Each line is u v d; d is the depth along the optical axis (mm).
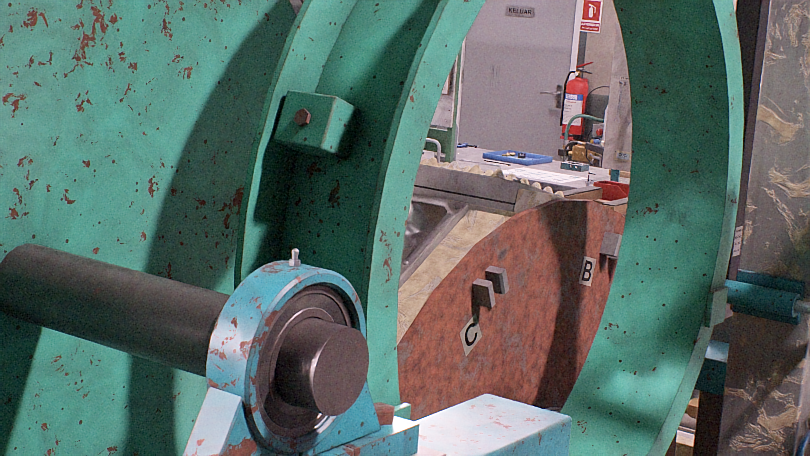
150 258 1597
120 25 1500
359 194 1518
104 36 1484
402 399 2080
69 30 1444
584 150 8625
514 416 1589
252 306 1187
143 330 1299
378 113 1526
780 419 2568
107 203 1528
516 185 2416
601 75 9042
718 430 2920
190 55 1594
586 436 2192
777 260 2537
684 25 2115
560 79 9238
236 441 1178
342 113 1508
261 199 1538
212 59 1625
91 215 1512
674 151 2250
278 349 1206
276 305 1183
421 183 2524
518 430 1542
